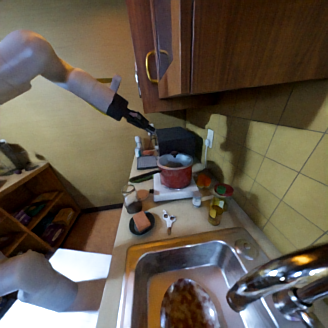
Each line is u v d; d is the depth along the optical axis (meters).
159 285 0.481
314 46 0.197
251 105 0.426
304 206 0.312
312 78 0.223
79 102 1.049
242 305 0.155
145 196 0.671
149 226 0.507
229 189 0.506
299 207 0.323
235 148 0.543
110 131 1.208
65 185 1.488
